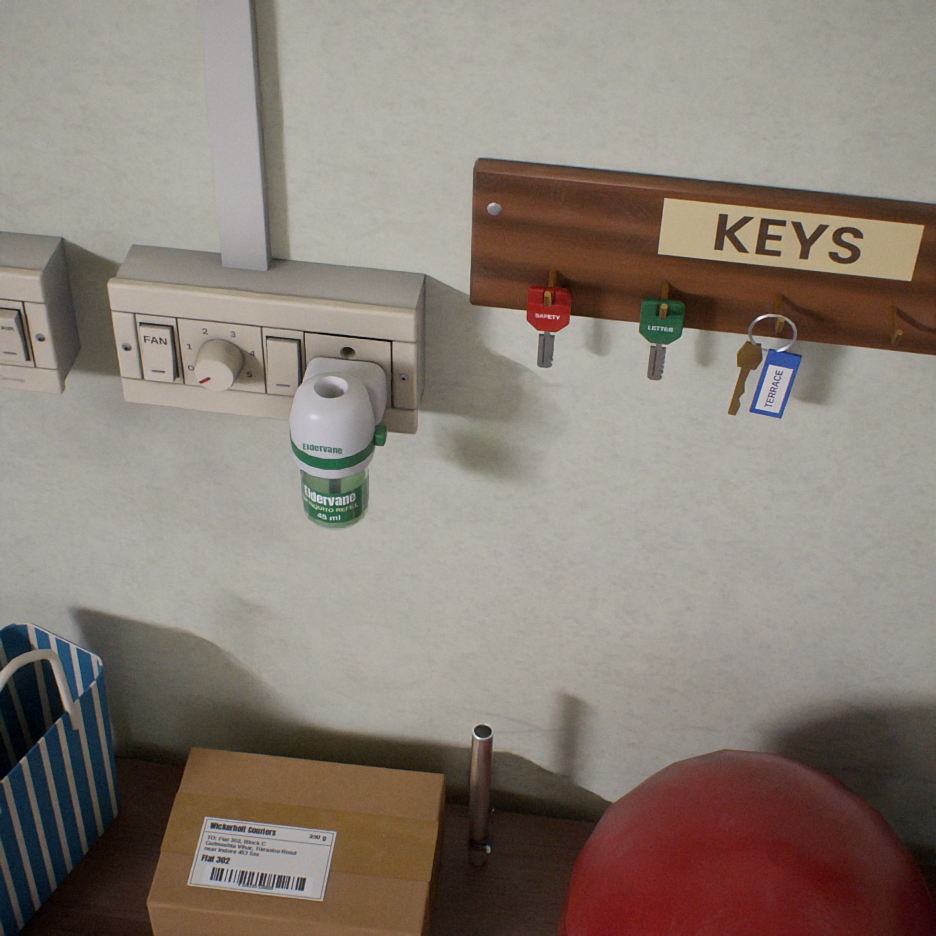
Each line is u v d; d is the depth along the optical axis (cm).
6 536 111.4
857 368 91.1
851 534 99.5
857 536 99.6
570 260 87.7
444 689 115.2
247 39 81.5
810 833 91.1
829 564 101.5
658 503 100.2
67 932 112.1
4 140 89.4
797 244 84.8
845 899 88.4
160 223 91.6
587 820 123.2
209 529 107.8
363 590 109.6
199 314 90.1
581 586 106.1
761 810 92.3
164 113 86.7
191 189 89.7
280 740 122.2
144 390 94.6
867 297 86.4
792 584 103.2
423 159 86.2
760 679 109.6
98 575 112.7
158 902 105.9
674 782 97.3
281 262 91.7
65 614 116.1
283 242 91.2
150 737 124.5
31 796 105.9
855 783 115.6
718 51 79.5
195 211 90.7
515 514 102.7
